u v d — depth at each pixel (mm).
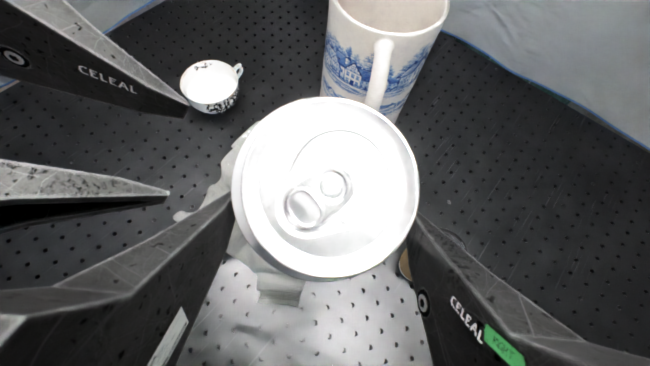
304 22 670
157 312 73
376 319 425
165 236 83
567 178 541
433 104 594
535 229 496
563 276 466
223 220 102
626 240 498
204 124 543
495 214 503
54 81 114
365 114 97
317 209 97
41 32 95
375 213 98
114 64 103
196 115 550
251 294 429
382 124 97
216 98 560
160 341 77
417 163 535
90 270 68
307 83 597
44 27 93
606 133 589
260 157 97
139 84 109
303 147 97
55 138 514
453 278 83
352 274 92
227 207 105
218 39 633
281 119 94
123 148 513
